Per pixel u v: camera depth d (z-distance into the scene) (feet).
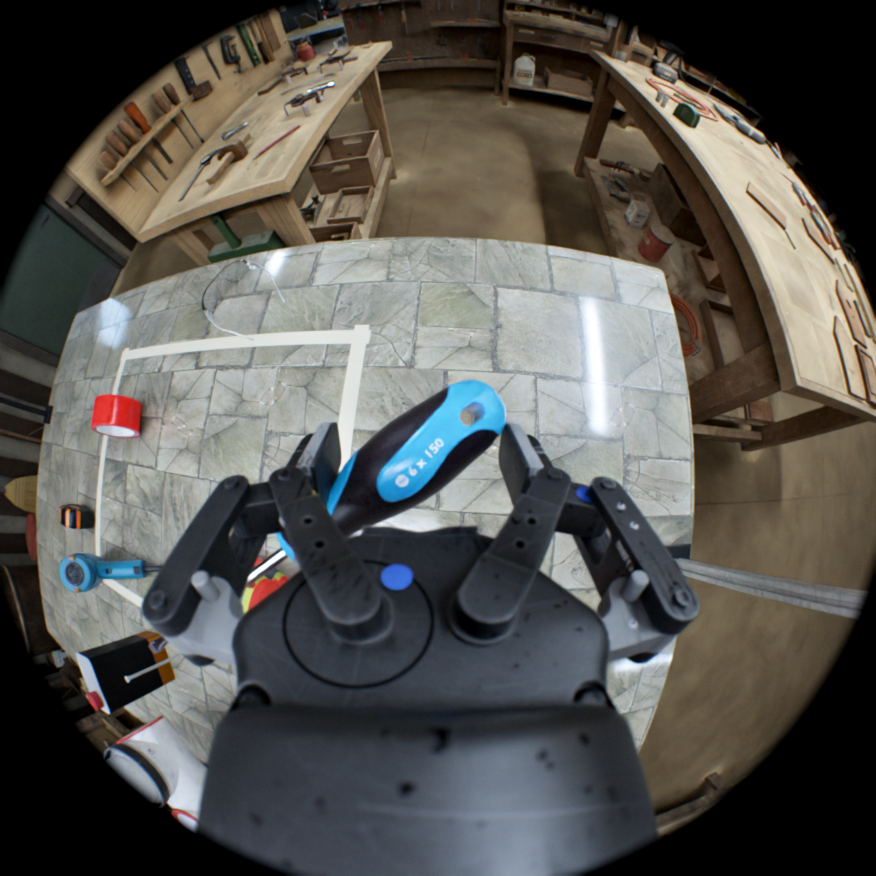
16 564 2.478
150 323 1.763
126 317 1.821
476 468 1.435
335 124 5.642
